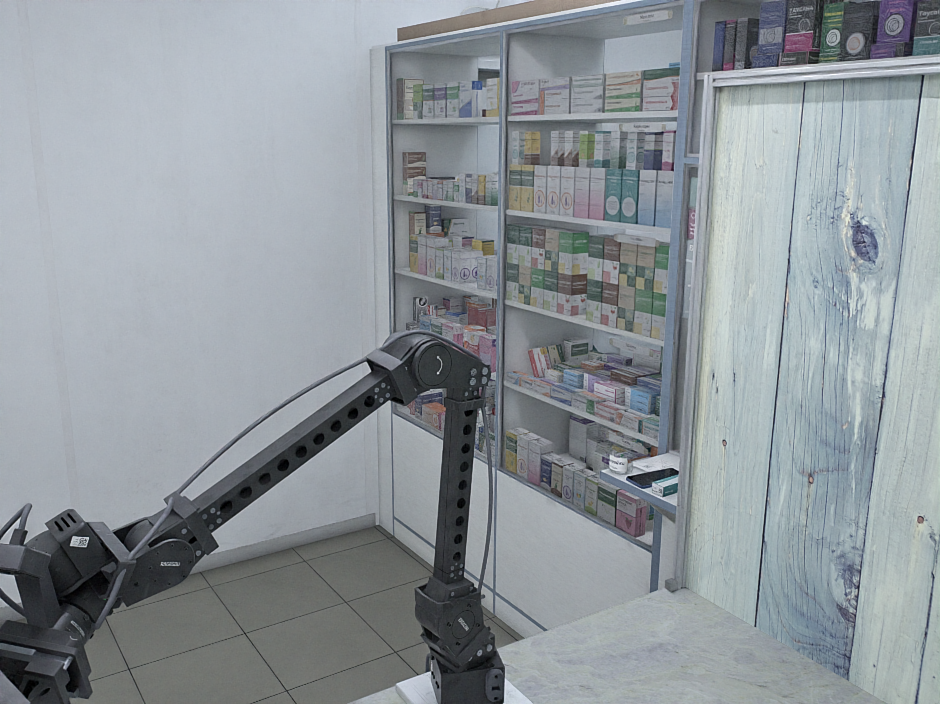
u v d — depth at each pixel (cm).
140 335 326.1
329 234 360.5
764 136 140.0
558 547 287.5
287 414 366.0
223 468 354.9
